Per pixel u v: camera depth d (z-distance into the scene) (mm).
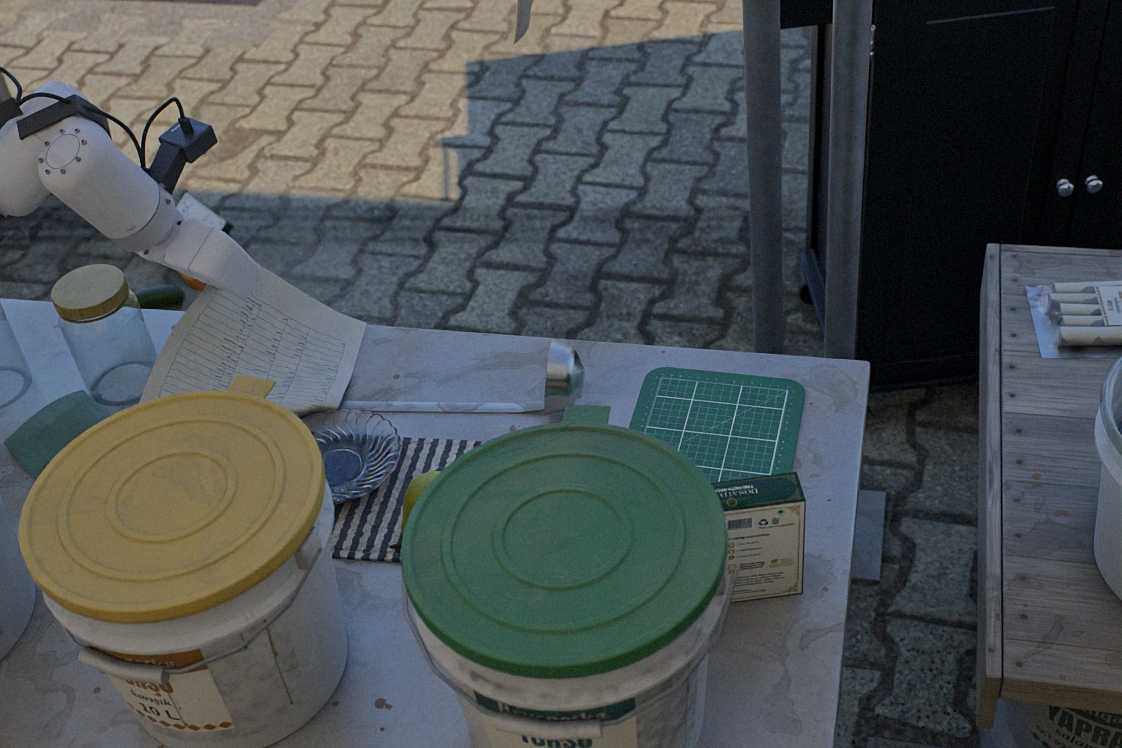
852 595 2342
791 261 3023
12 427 1645
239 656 1178
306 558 1166
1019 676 1462
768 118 1676
